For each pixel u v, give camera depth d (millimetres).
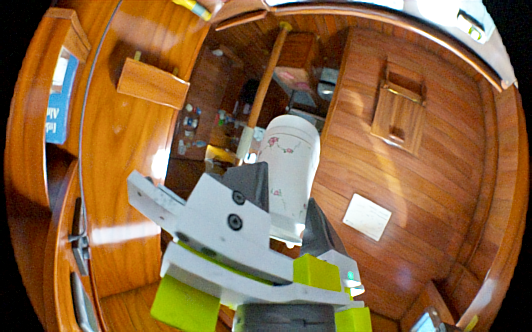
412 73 686
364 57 891
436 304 358
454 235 485
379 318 717
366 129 921
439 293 389
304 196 146
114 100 290
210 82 2589
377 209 864
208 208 61
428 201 655
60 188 119
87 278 172
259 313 51
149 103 397
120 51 241
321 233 117
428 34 114
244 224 68
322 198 1087
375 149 888
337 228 1016
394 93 756
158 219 63
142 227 503
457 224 480
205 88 2559
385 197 842
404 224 750
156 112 430
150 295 528
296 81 1618
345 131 1004
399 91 734
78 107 190
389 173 832
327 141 1076
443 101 554
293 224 133
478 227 293
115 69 254
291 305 51
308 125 163
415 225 701
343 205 1002
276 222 129
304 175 149
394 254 767
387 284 760
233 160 4426
